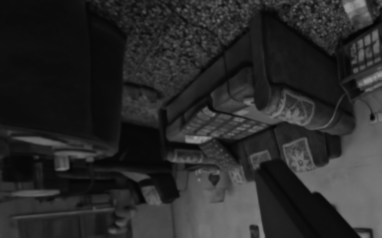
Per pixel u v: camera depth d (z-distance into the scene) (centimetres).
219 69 146.1
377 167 179.2
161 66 161.0
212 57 156.7
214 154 222.8
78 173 254.9
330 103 155.8
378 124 176.5
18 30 82.5
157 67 161.7
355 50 145.4
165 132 213.1
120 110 120.9
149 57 150.2
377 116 176.7
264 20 115.2
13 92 79.7
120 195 335.2
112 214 366.1
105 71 113.5
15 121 78.9
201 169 273.1
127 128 255.5
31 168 113.8
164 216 461.4
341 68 152.5
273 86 116.2
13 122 78.5
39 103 84.3
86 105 97.8
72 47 92.6
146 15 117.4
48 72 86.6
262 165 5.3
